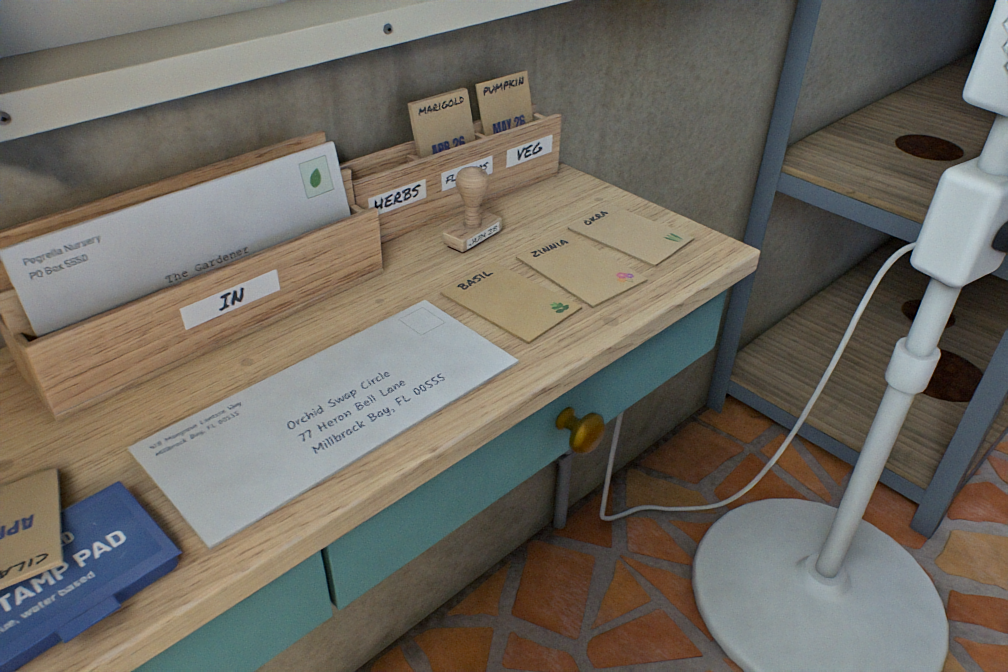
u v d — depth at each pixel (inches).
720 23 40.30
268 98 25.00
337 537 18.42
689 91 41.14
